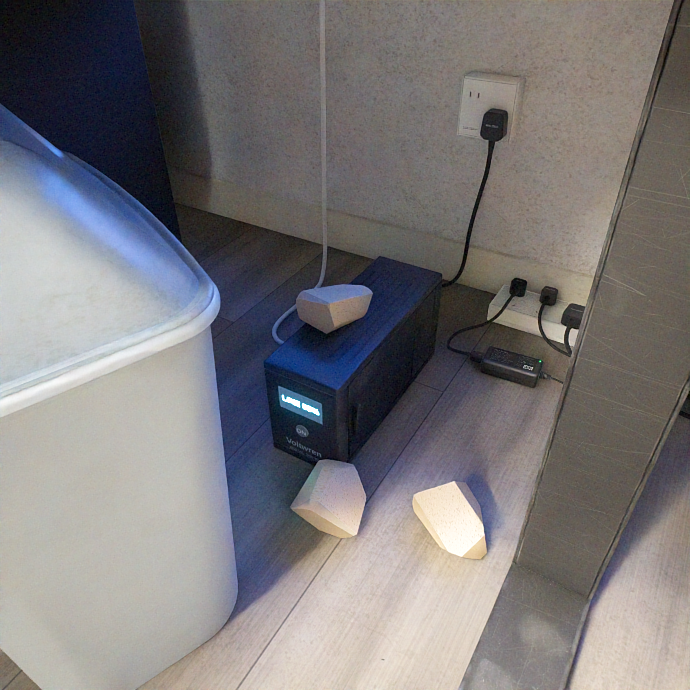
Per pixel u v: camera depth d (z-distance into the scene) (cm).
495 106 87.9
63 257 31.0
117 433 37.5
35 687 56.5
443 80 93.1
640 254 37.6
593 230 93.6
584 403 46.0
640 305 39.4
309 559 66.7
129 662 52.8
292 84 107.7
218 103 119.0
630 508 49.3
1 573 38.0
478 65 89.2
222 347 96.9
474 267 107.2
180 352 37.2
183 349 37.2
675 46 30.9
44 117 75.5
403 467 76.8
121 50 81.9
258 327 101.1
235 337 99.0
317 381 67.5
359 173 110.6
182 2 110.5
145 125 89.3
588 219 93.1
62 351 32.6
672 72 31.6
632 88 80.5
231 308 105.6
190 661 58.2
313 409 70.3
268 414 84.7
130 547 44.3
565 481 51.4
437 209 106.1
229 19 107.2
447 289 109.5
